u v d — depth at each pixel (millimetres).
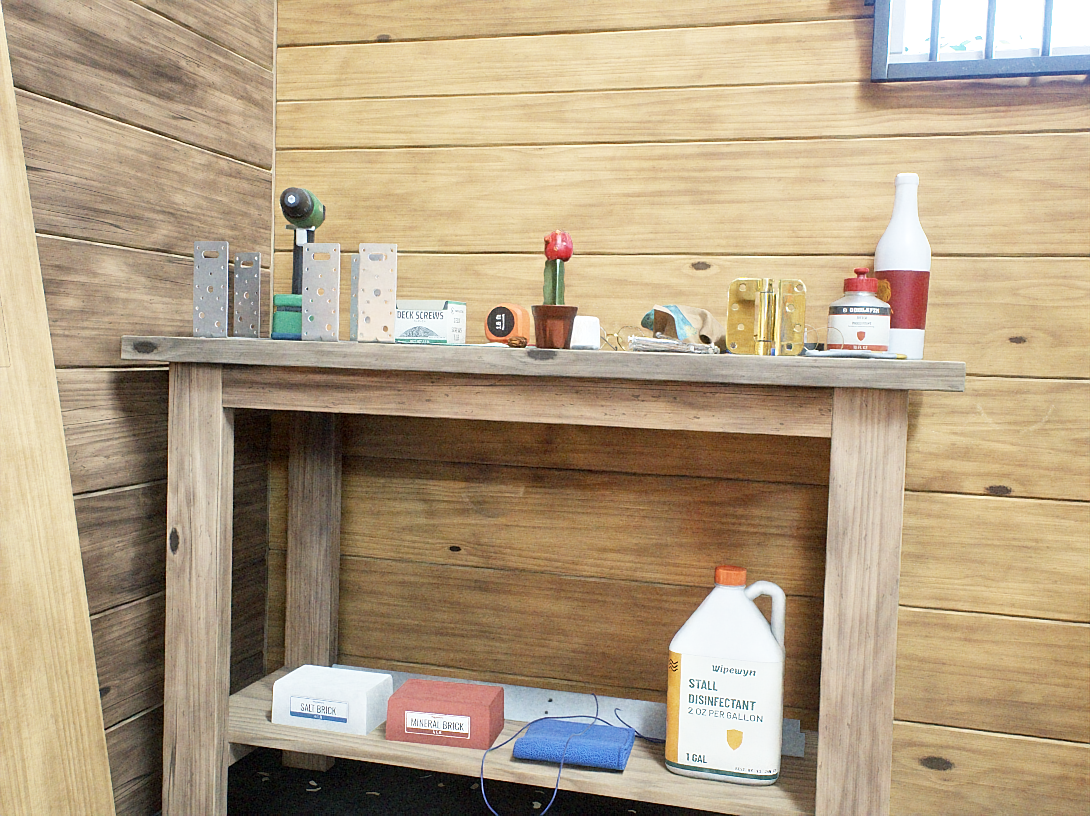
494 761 1555
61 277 1524
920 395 1765
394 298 1625
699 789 1480
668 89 1856
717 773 1504
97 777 1280
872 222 1773
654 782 1499
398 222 1997
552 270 1464
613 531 1914
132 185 1662
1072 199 1692
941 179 1742
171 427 1605
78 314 1560
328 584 1949
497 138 1939
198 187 1828
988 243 1727
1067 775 1733
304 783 1916
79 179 1549
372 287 1632
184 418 1598
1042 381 1715
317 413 1939
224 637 1619
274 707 1682
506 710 1739
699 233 1849
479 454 1975
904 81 1723
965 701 1769
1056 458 1715
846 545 1351
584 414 1434
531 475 1950
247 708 1748
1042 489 1722
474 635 1994
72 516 1293
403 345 1469
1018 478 1731
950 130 1735
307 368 1541
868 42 1762
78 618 1282
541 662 1962
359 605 2055
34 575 1224
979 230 1730
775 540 1839
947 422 1756
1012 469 1733
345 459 2048
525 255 1936
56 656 1241
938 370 1285
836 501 1352
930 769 1788
